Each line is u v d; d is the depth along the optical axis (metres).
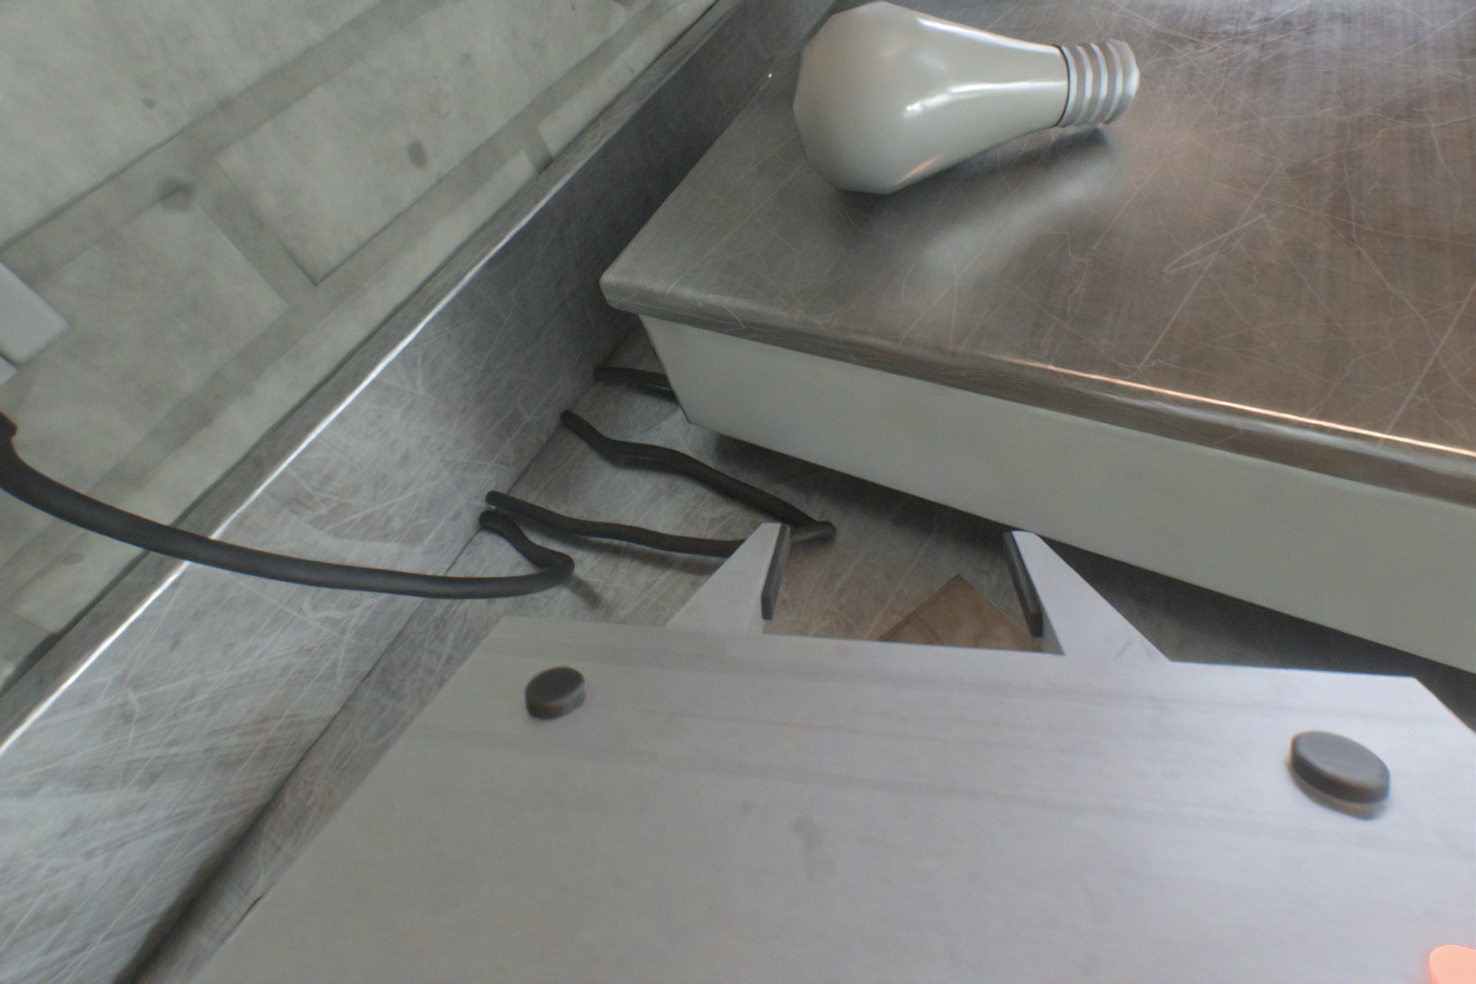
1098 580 0.250
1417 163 0.200
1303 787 0.059
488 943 0.051
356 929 0.053
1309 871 0.052
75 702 0.215
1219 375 0.171
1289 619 0.227
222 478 0.259
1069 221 0.220
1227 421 0.166
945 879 0.053
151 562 0.236
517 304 0.332
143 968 0.244
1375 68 0.231
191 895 0.252
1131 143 0.237
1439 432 0.149
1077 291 0.200
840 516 0.293
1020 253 0.216
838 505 0.297
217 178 0.245
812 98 0.224
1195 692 0.070
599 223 0.368
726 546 0.283
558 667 0.078
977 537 0.272
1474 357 0.158
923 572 0.268
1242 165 0.217
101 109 0.215
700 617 0.136
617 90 0.394
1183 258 0.198
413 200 0.305
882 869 0.054
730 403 0.295
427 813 0.062
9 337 0.178
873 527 0.286
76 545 0.228
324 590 0.275
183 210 0.237
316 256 0.274
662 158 0.402
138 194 0.228
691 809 0.061
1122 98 0.230
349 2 0.270
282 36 0.253
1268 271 0.188
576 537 0.320
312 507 0.266
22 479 0.166
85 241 0.219
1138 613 0.240
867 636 0.257
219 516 0.243
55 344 0.215
